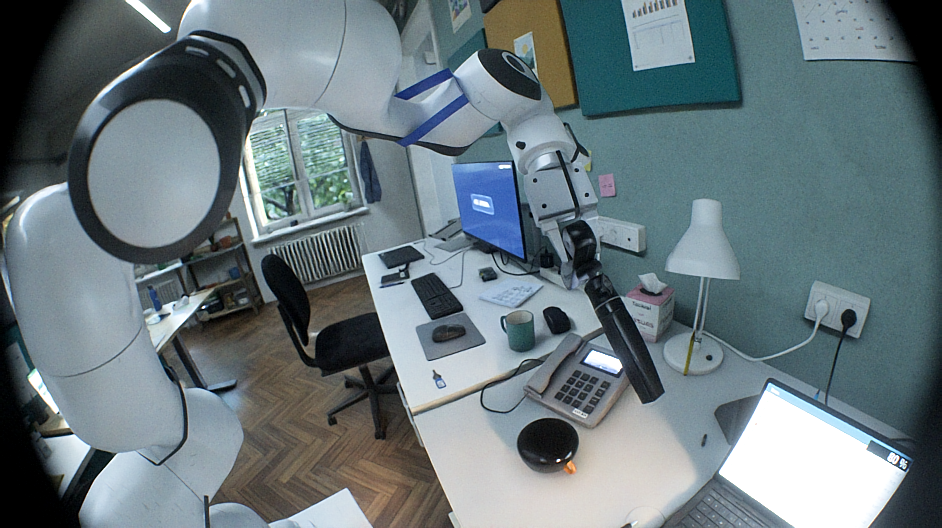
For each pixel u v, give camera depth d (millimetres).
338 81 206
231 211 3220
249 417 1641
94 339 101
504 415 679
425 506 1085
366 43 199
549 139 404
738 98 527
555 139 404
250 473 1208
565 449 493
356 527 423
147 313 1646
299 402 1799
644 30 680
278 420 1629
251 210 3493
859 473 159
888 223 279
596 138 1053
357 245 3988
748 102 523
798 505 224
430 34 3651
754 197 587
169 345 2693
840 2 216
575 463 518
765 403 338
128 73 74
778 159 500
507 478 515
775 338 586
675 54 630
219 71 116
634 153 919
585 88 981
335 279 3955
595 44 862
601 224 1108
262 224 3606
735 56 497
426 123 381
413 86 382
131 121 74
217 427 240
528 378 788
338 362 1402
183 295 1788
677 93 676
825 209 418
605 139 1015
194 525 160
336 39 179
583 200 400
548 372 705
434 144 436
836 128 346
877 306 317
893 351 272
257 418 1637
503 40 1309
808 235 470
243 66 143
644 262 1007
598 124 1021
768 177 537
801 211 476
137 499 120
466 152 2169
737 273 396
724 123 604
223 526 207
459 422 678
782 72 415
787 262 534
